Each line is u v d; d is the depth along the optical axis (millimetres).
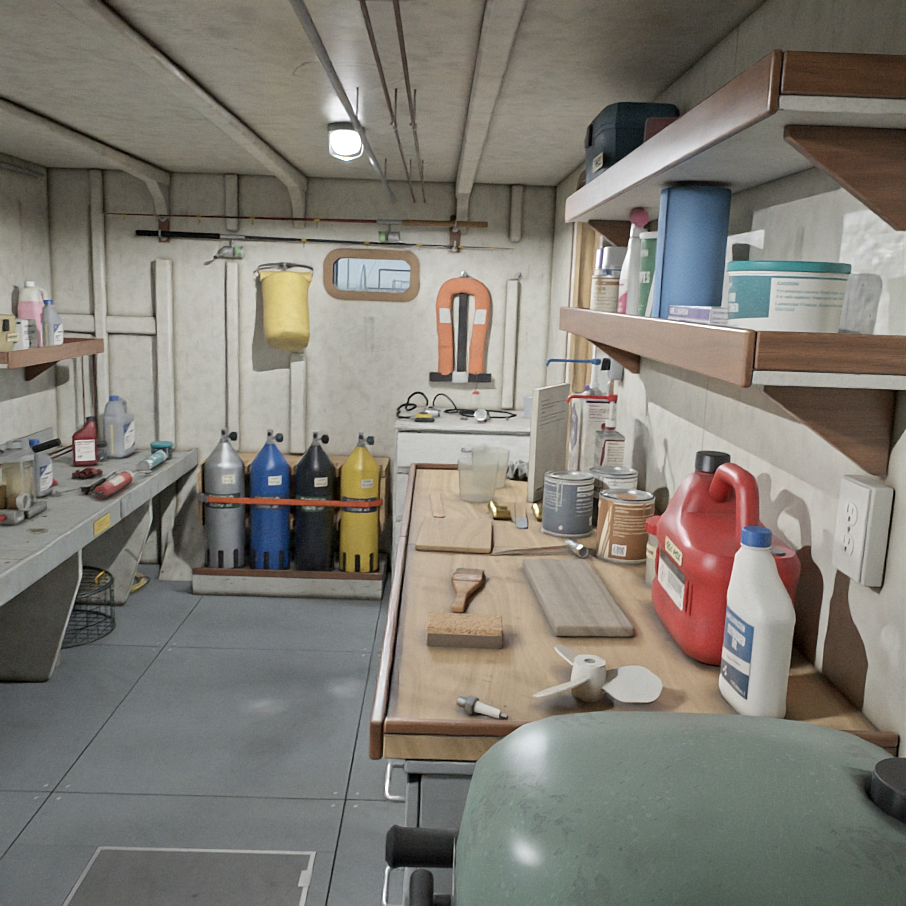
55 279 4285
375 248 4275
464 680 1164
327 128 2858
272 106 2584
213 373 4373
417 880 804
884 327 1091
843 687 1168
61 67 2197
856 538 1082
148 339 4340
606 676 1126
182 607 3954
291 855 2258
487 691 1134
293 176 3823
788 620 1050
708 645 1223
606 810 620
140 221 4241
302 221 4228
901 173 1009
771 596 1064
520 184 4190
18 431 3993
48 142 3424
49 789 2512
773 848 587
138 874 2165
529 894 584
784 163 1280
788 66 919
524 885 587
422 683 1151
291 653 3500
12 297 3896
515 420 4071
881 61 919
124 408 4310
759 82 952
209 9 1690
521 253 4286
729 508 1357
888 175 1009
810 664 1255
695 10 1596
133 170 3726
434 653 1247
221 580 4103
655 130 1870
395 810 2469
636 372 2389
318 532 4122
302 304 4095
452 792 1034
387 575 4496
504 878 598
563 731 732
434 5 1619
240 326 4334
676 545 1301
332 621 3851
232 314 4279
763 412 1483
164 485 3895
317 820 2410
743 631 1079
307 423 4422
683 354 1210
